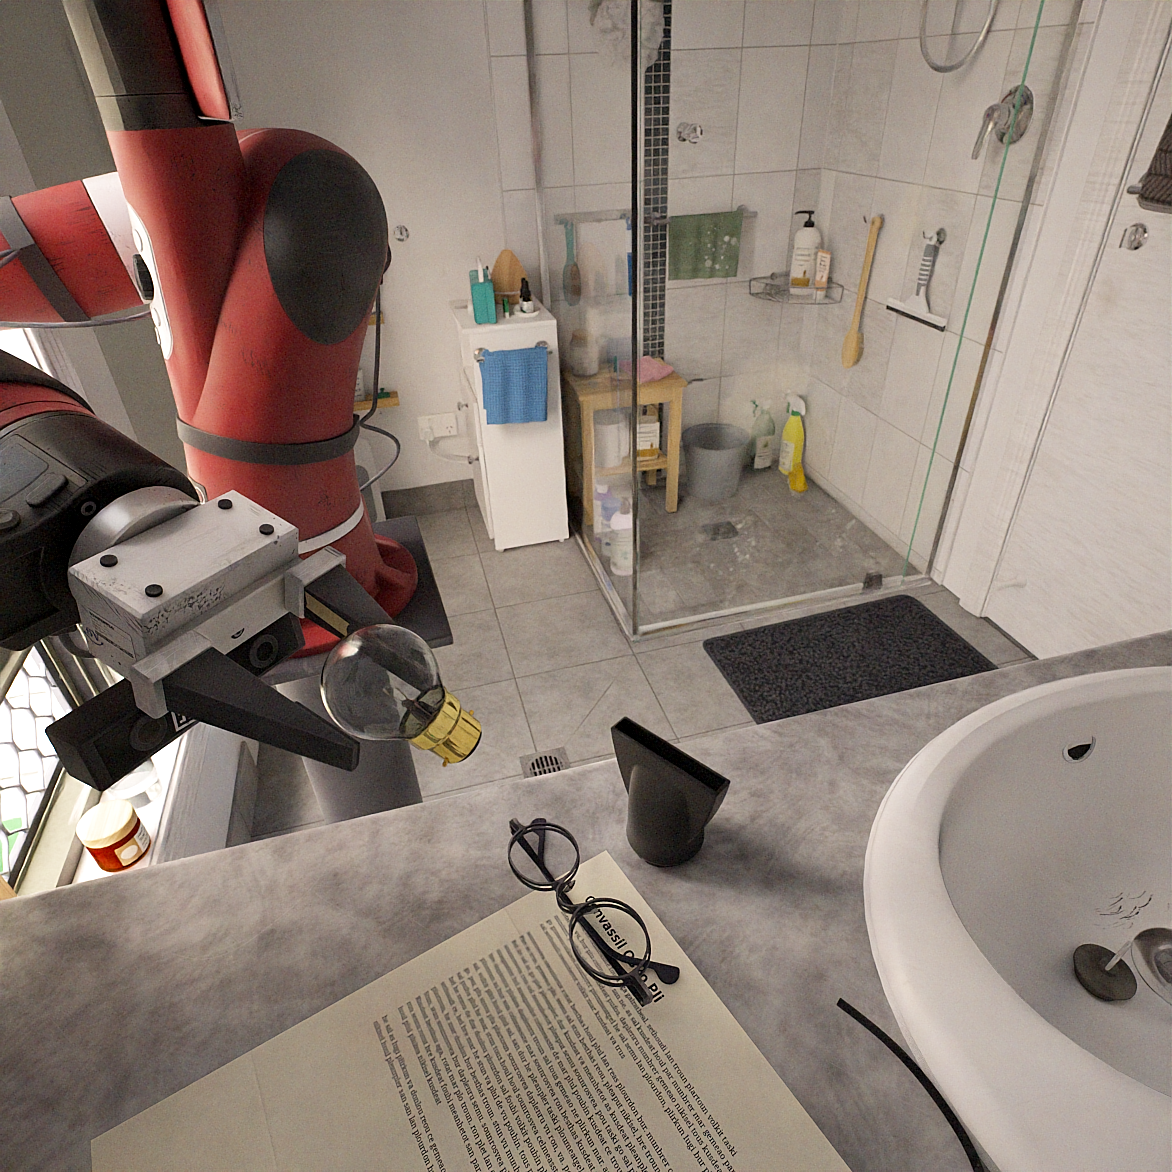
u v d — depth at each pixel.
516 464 2.127
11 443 0.313
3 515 0.293
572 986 0.414
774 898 0.454
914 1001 0.389
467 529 2.397
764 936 0.434
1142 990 0.516
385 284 2.097
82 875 0.987
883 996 0.404
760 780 0.530
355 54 1.806
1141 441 1.424
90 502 0.311
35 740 1.074
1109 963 0.495
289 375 0.558
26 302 0.636
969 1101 0.351
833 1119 0.358
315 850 0.494
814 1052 0.382
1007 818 0.577
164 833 1.046
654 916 0.447
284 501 0.609
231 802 1.384
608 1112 0.363
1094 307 1.469
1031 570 1.742
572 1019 0.400
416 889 0.468
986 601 1.903
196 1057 0.391
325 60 1.797
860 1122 0.356
